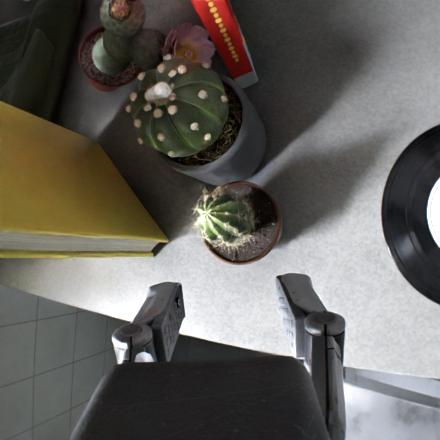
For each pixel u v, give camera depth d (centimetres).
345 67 32.8
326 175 32.6
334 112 32.8
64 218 24.8
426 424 38.3
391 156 30.6
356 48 32.5
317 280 32.1
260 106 35.5
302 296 11.5
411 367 28.3
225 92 28.6
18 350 77.2
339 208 31.9
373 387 42.6
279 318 32.9
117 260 39.9
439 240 28.4
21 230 20.2
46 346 85.8
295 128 34.0
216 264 35.7
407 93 30.5
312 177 33.1
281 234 33.6
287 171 34.0
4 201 20.6
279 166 34.3
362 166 31.5
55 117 45.3
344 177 32.0
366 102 31.8
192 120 23.6
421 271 28.7
